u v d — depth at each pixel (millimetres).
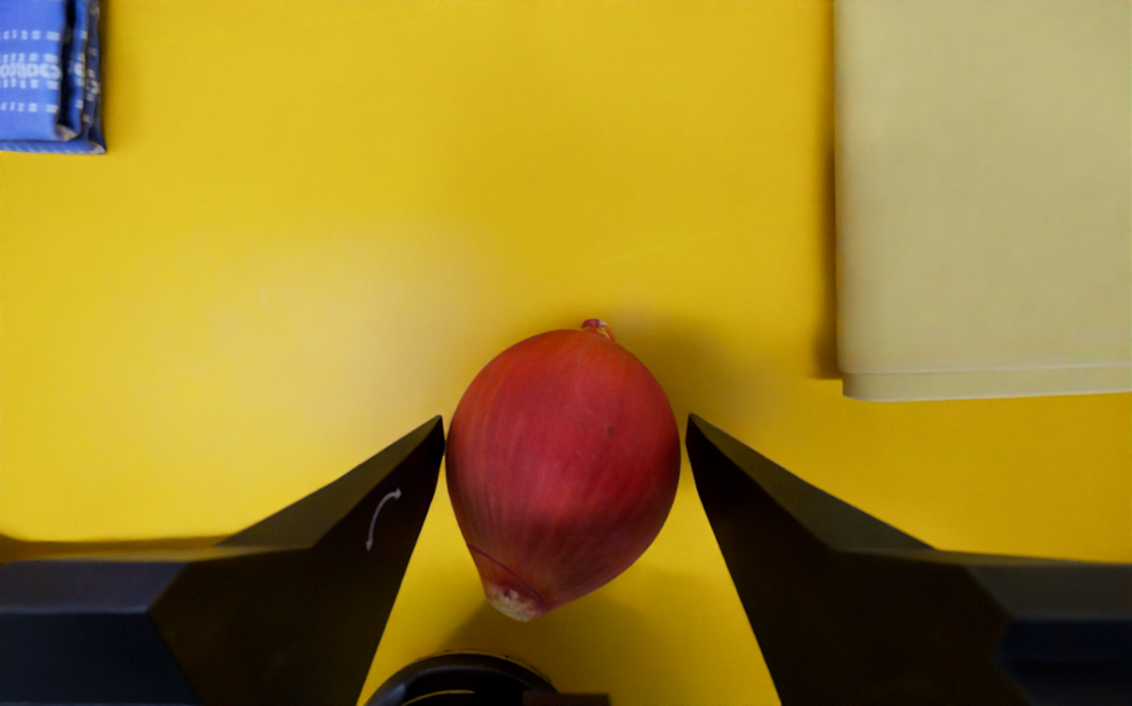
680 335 167
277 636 64
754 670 184
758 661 184
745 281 164
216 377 172
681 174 159
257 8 154
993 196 132
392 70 156
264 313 168
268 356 171
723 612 181
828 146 157
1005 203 132
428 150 160
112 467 178
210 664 53
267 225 164
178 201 164
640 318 166
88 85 152
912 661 54
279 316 168
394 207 162
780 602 81
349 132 159
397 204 162
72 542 182
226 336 170
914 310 137
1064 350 133
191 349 171
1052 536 174
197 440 176
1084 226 131
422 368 170
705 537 177
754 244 162
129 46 157
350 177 161
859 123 137
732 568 99
